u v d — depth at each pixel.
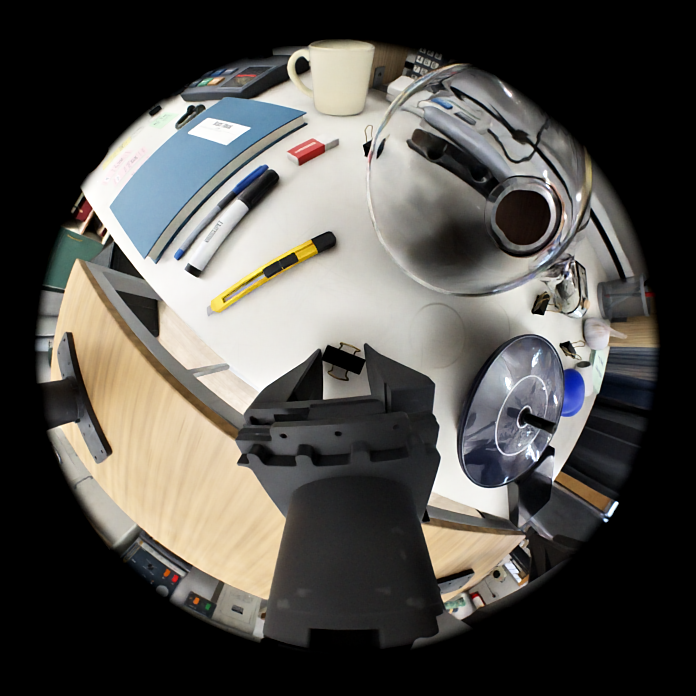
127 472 0.123
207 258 0.141
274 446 0.063
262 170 0.143
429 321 0.163
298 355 0.158
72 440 0.111
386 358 0.112
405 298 0.162
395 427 0.062
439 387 0.166
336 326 0.159
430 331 0.164
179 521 0.129
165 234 0.133
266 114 0.125
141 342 0.135
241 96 0.123
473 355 0.167
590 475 0.203
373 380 0.116
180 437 0.128
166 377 0.130
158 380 0.125
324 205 0.155
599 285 0.179
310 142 0.139
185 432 0.128
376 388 0.108
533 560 0.078
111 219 0.132
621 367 0.262
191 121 0.116
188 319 0.150
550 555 0.066
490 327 0.168
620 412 0.193
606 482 0.151
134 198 0.118
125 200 0.116
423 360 0.164
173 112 0.124
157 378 0.125
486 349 0.168
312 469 0.059
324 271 0.157
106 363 0.119
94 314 0.115
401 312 0.162
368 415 0.065
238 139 0.125
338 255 0.157
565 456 0.189
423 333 0.163
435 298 0.163
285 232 0.154
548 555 0.068
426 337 0.164
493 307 0.167
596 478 0.183
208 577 0.628
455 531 0.148
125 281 0.206
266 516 0.135
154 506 0.126
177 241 0.146
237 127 0.123
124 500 0.122
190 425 0.128
